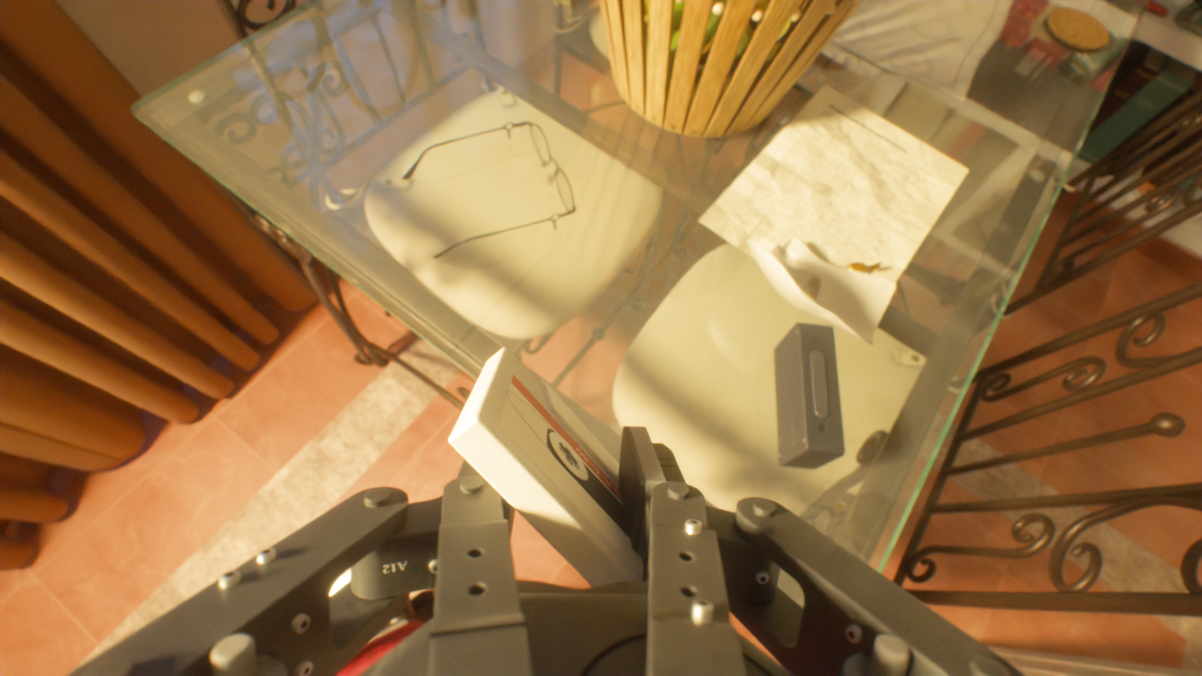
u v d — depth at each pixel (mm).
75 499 1108
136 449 1129
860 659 92
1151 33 1301
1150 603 403
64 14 666
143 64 865
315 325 1310
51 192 729
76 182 754
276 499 1143
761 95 593
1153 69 1371
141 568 1069
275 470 1167
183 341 1131
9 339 788
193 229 1022
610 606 90
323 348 1289
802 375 470
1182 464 1373
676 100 601
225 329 1113
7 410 868
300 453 1186
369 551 103
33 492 1025
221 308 1092
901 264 607
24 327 792
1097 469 1346
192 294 1105
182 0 858
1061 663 836
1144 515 1308
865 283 583
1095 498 506
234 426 1196
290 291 1225
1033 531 1266
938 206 648
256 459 1172
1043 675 848
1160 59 1396
